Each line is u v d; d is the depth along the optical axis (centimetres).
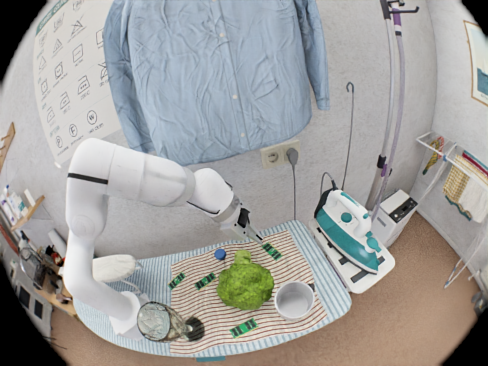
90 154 13.9
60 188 35.4
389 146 75.4
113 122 35.6
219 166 53.6
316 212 51.0
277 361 55.2
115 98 26.6
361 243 35.7
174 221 60.1
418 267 75.2
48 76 15.1
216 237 71.1
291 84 35.4
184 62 27.4
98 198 16.7
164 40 23.4
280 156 57.2
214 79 30.7
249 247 48.0
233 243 50.3
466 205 37.5
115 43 21.3
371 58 45.7
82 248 20.7
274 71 33.1
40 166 26.5
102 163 15.3
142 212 53.8
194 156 38.5
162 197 22.6
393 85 40.3
